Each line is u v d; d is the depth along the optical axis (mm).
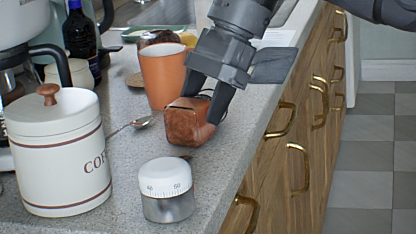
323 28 2197
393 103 3441
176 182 728
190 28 1570
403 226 2315
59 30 1251
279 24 1540
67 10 1251
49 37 1252
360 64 3787
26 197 769
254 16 936
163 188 724
